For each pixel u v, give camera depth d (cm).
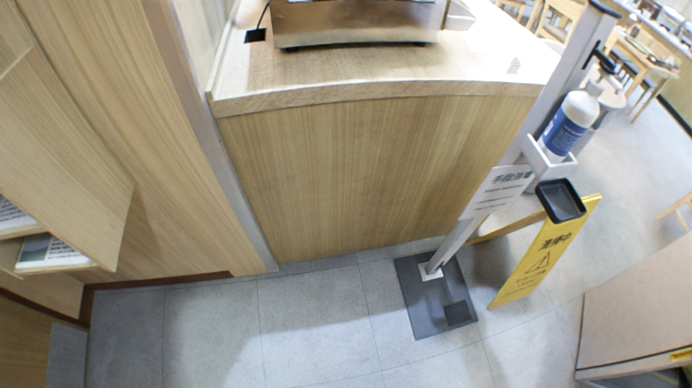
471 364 96.7
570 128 38.9
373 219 101.0
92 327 93.1
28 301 61.9
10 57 23.5
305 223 93.8
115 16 28.3
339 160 71.2
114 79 36.0
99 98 37.5
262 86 50.8
